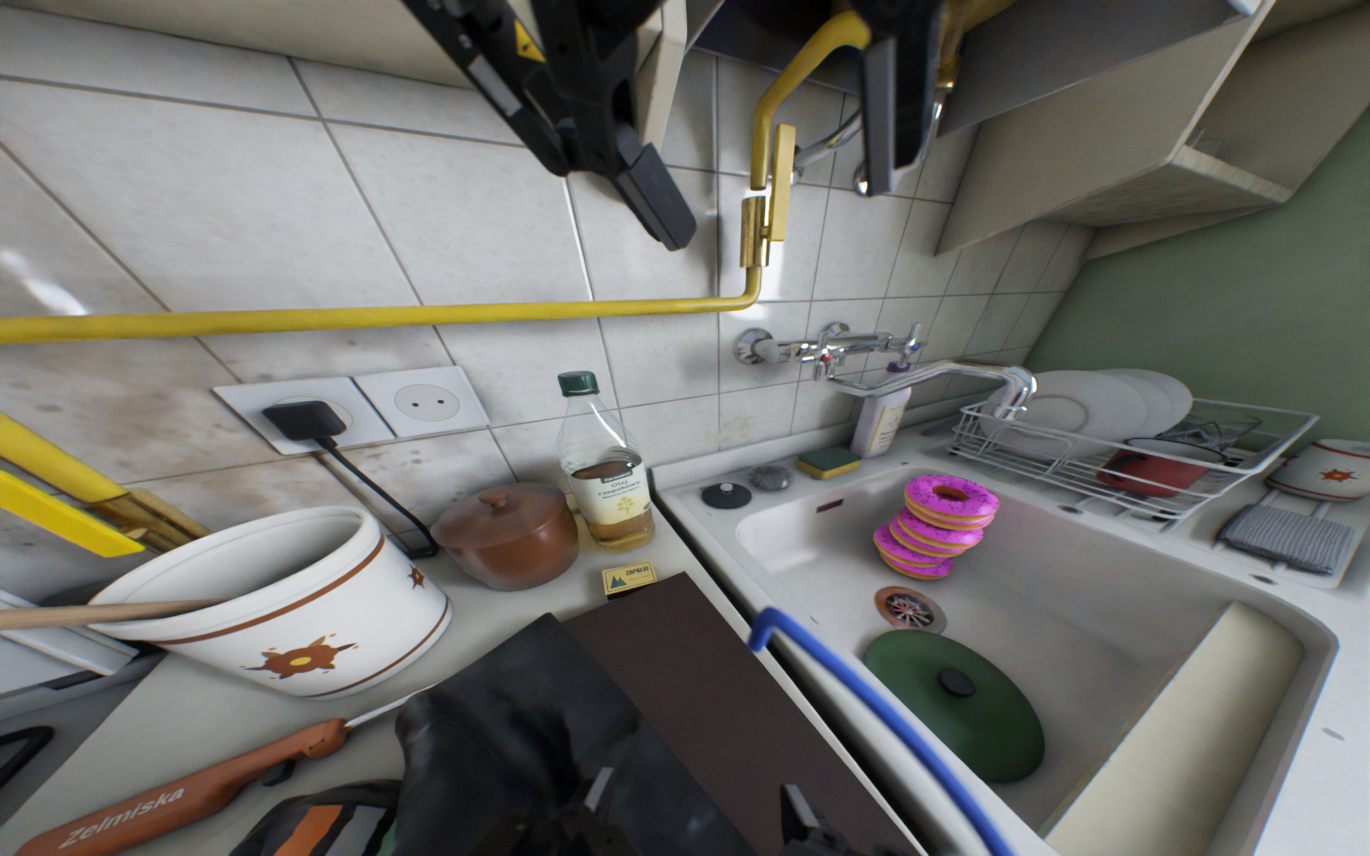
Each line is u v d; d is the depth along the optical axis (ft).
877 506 2.070
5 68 0.560
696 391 1.534
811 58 0.761
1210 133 1.742
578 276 1.080
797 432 2.022
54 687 0.919
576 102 0.323
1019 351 2.642
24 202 0.630
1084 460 1.986
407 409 1.061
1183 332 2.073
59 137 0.610
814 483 1.799
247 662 0.689
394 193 0.817
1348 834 0.602
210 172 0.695
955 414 2.708
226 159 0.695
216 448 0.942
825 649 0.221
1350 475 1.450
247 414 0.908
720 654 0.881
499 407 1.205
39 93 0.582
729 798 0.626
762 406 1.770
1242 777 0.724
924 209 1.503
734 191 1.134
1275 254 1.752
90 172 0.641
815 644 0.220
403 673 0.908
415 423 1.093
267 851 0.491
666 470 1.681
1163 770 0.738
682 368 1.435
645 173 0.400
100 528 0.755
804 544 1.895
